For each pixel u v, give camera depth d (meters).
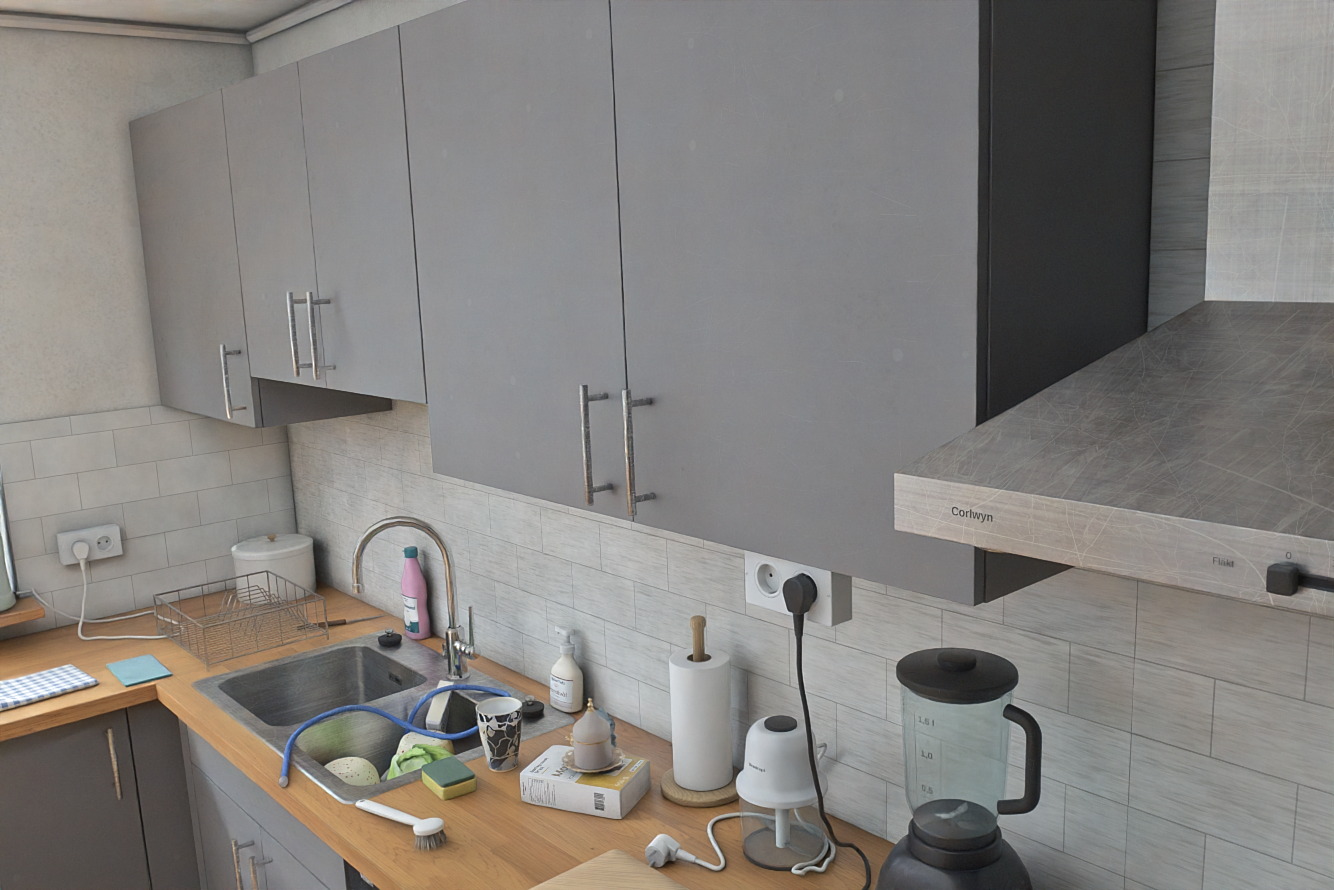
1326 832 1.260
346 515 3.090
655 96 1.407
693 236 1.393
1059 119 1.163
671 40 1.370
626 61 1.437
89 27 2.832
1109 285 1.268
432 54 1.779
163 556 3.121
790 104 1.245
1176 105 1.267
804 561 1.333
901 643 1.686
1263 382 0.912
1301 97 0.944
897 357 1.187
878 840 1.769
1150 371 0.987
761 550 1.385
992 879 1.425
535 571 2.414
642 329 1.492
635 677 2.201
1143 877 1.441
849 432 1.252
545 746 2.151
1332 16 0.917
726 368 1.384
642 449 1.530
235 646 2.704
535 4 1.562
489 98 1.679
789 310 1.292
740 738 1.994
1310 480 0.812
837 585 1.353
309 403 2.653
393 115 1.898
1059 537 0.921
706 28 1.323
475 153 1.728
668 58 1.379
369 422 2.901
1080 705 1.474
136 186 2.963
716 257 1.368
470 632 2.432
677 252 1.419
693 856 1.713
